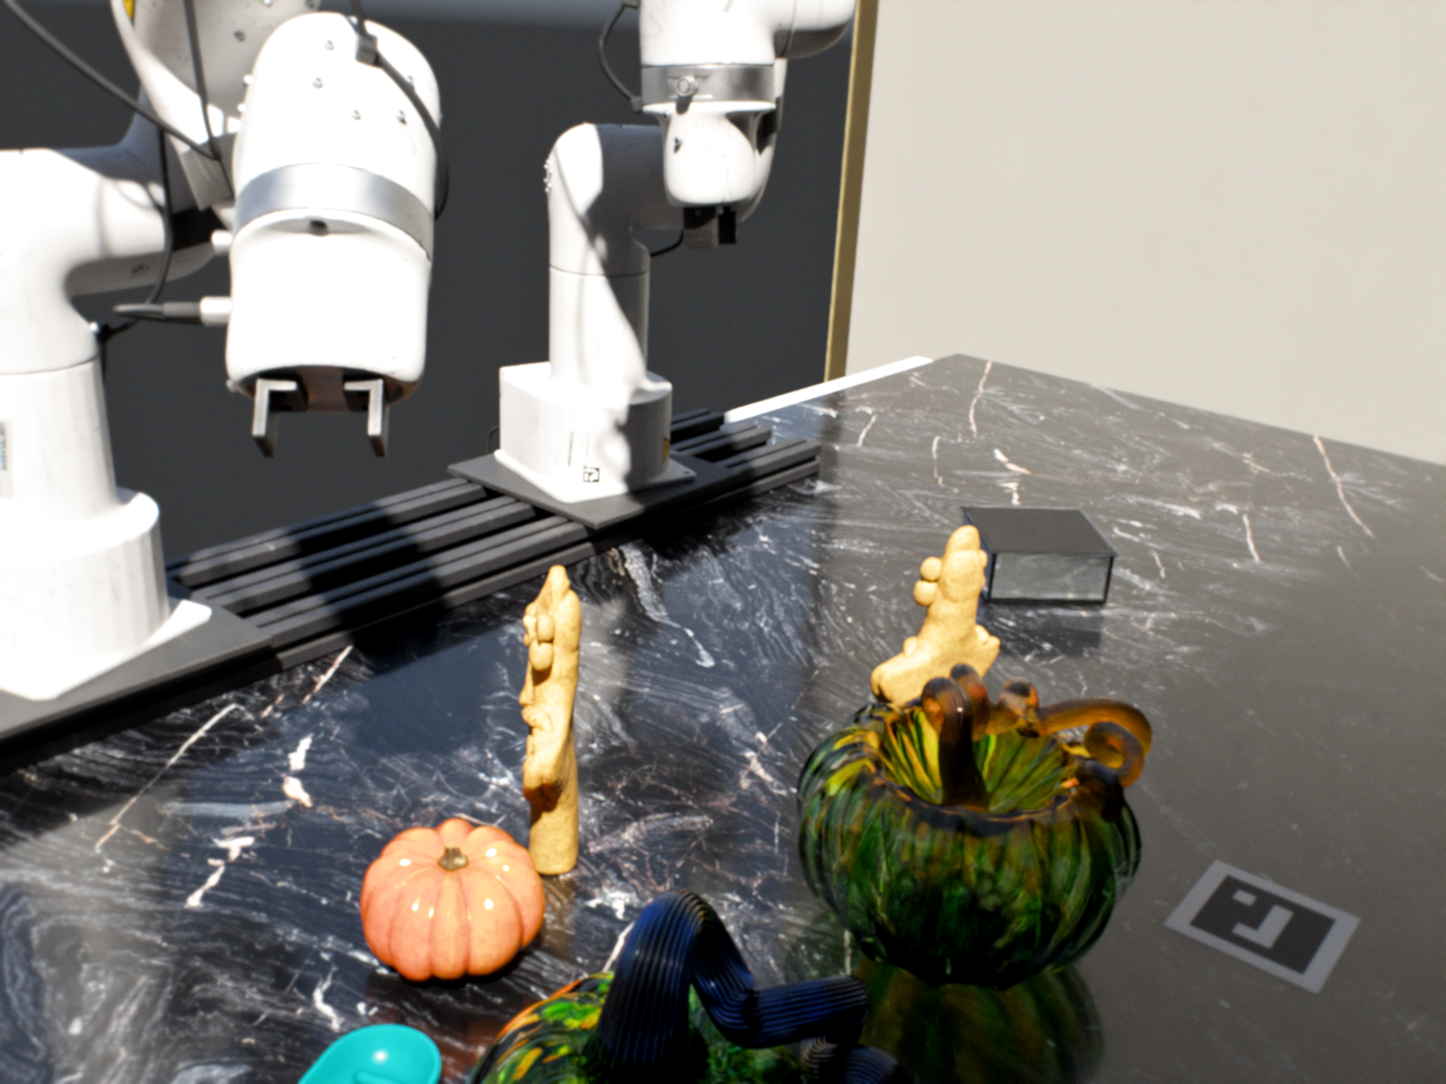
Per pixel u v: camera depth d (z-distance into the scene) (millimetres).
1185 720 876
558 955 632
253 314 510
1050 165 2115
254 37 571
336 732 807
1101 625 1005
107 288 773
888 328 2390
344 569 962
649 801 756
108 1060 558
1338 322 1895
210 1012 586
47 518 762
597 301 1065
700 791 768
